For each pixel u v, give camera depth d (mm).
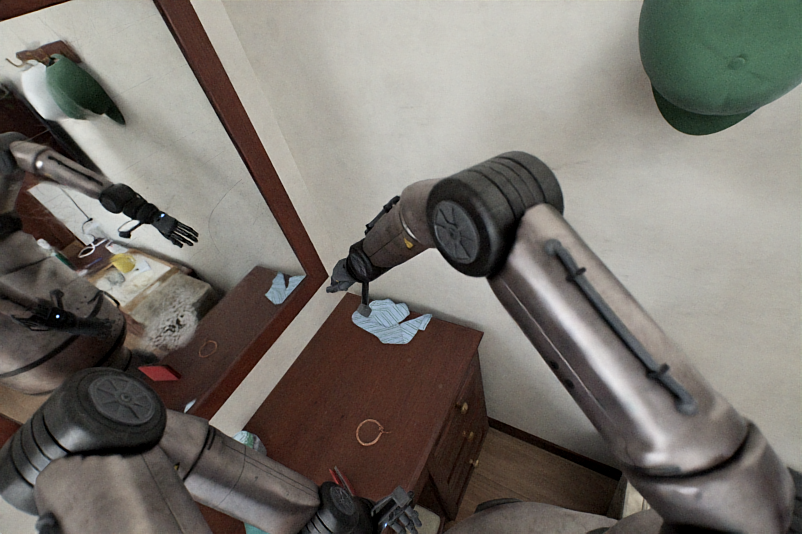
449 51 620
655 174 595
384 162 865
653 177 599
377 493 847
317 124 887
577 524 425
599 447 1297
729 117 494
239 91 850
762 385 776
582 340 272
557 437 1402
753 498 229
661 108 526
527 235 289
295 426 1014
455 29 592
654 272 717
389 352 1112
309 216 1119
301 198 1077
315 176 1029
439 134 740
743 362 760
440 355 1064
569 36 525
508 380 1286
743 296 663
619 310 270
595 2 486
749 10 346
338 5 659
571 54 539
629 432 268
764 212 557
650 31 413
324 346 1188
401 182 883
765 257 600
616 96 547
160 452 336
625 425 268
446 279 1060
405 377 1040
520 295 303
